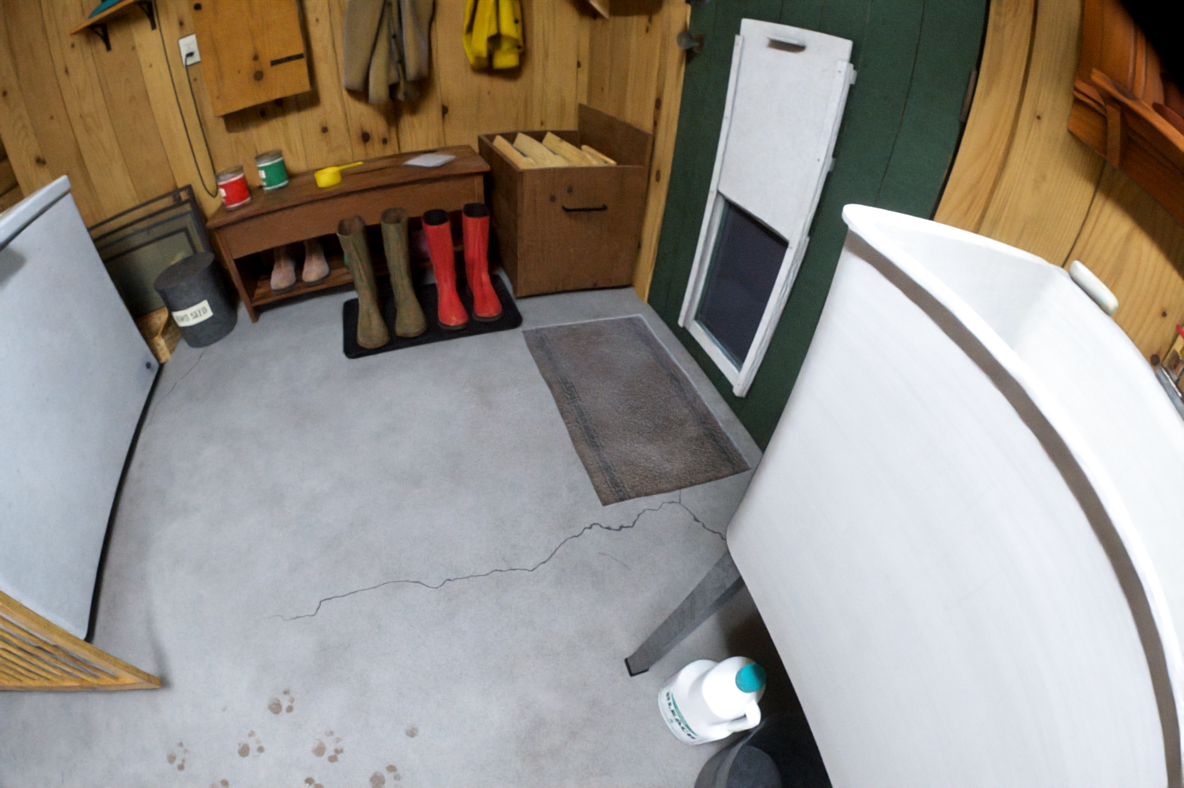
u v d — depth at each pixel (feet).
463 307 5.017
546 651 2.915
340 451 3.997
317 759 2.469
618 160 4.627
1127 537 0.204
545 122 5.252
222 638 2.947
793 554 1.059
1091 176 0.539
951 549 0.561
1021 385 0.369
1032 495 0.385
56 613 2.447
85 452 3.216
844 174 2.078
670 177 3.970
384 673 2.837
